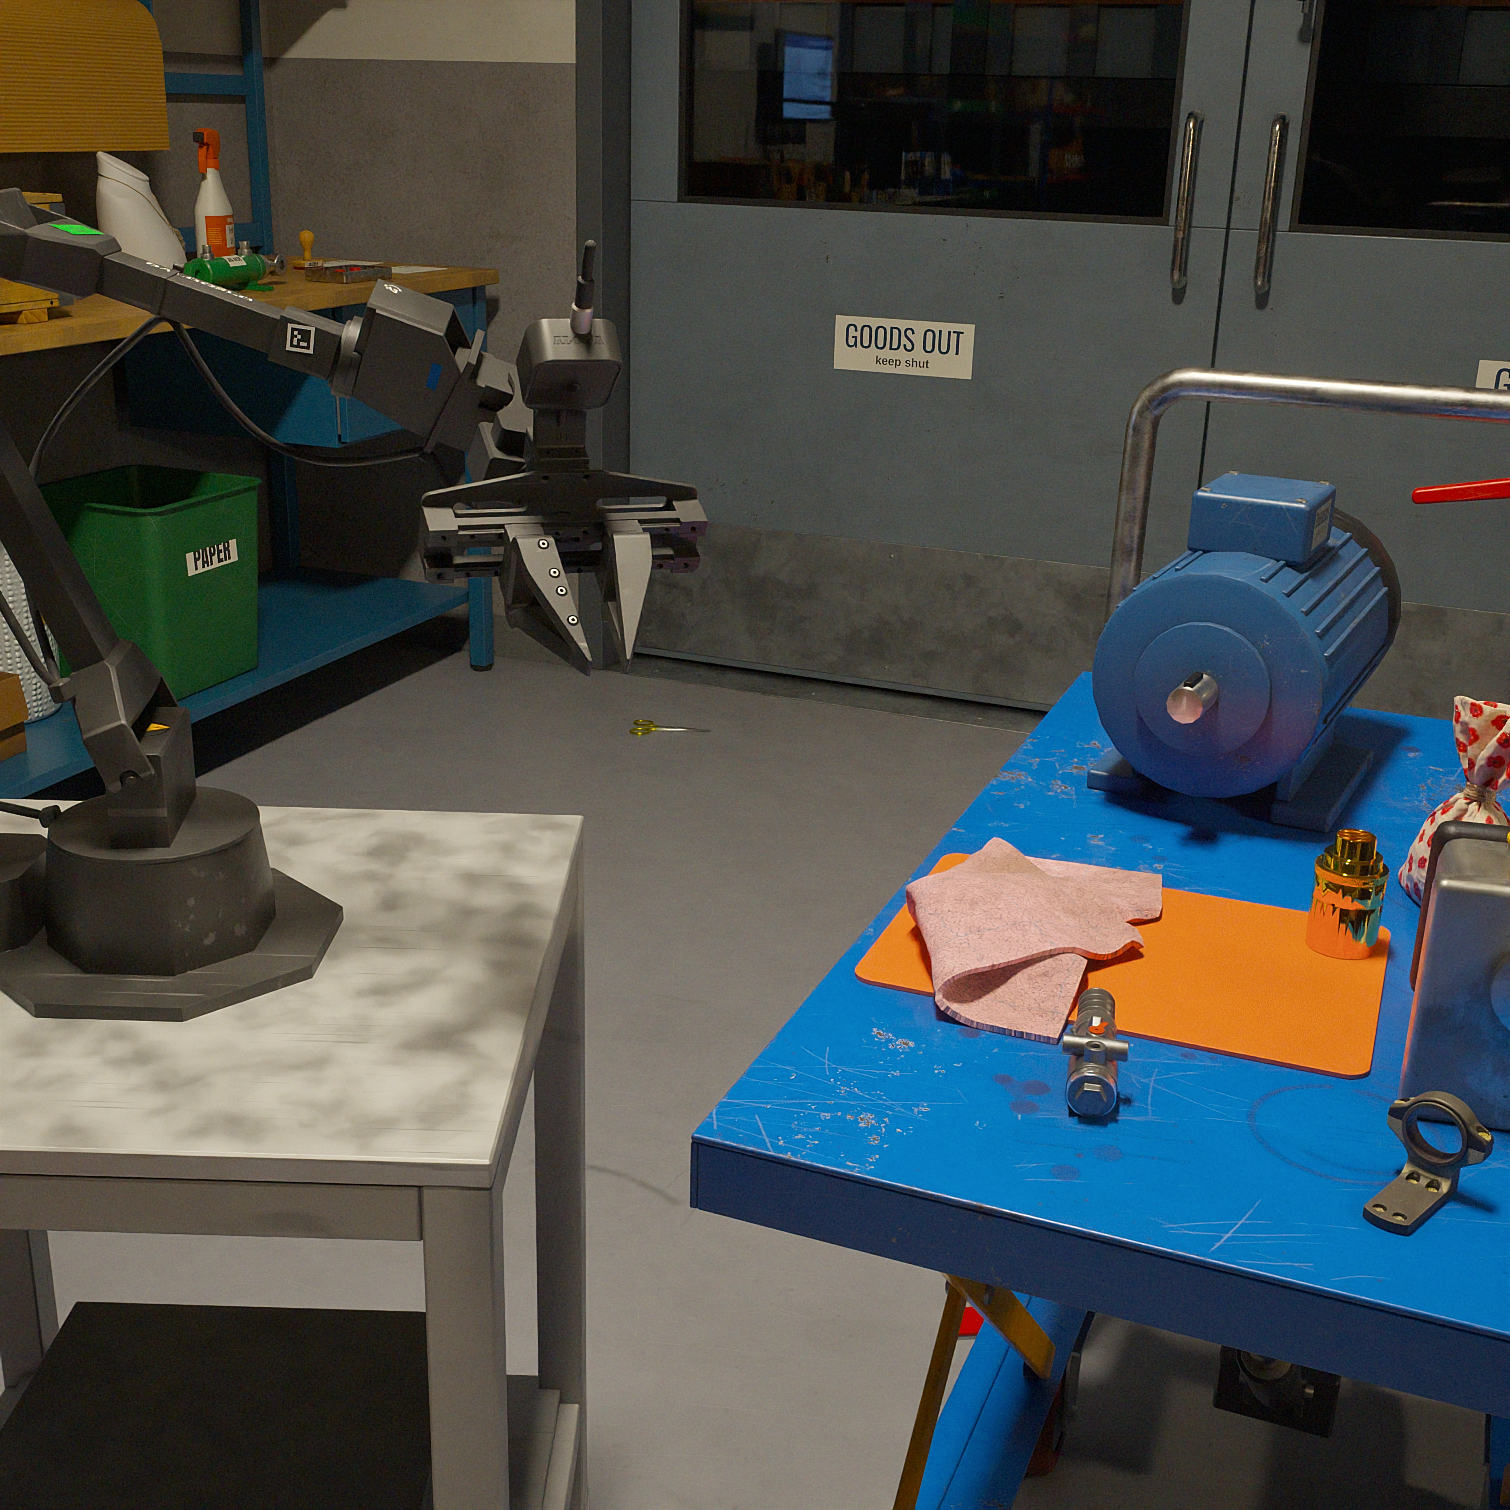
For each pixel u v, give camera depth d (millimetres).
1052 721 1444
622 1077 2410
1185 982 1006
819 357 3854
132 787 1049
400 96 3897
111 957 1070
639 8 3773
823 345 3842
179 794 1098
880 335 3786
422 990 1084
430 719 3782
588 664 903
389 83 3897
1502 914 834
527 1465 1407
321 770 3478
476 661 4105
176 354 3555
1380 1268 763
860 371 3829
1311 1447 1771
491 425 1003
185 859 1061
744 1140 845
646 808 3335
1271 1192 816
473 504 1014
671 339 3969
